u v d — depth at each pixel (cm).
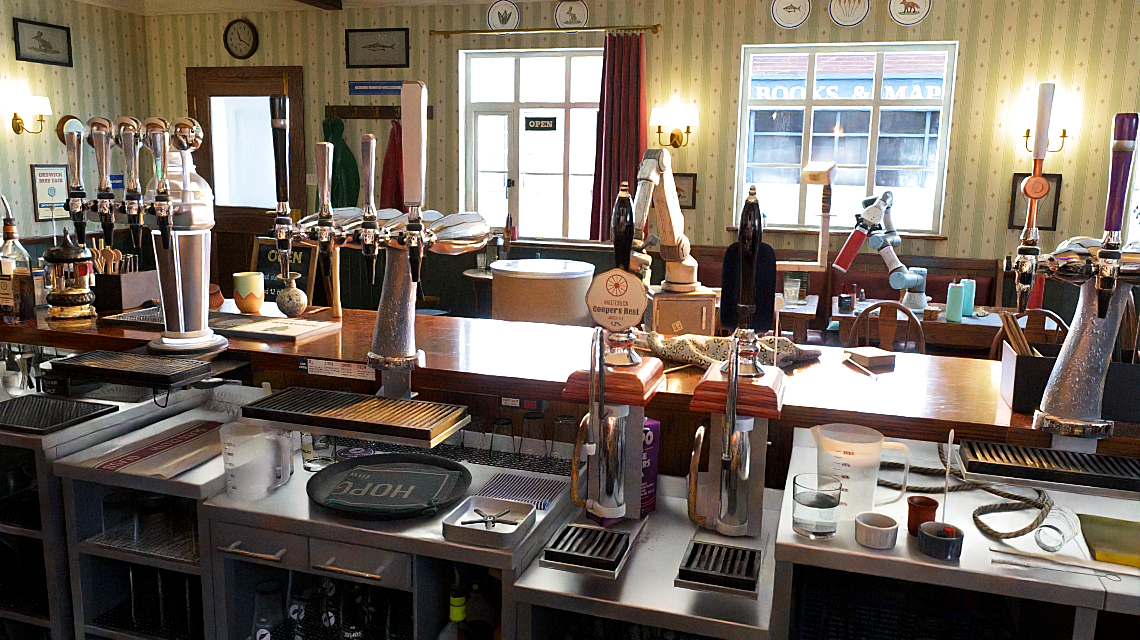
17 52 577.4
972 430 154.1
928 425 156.2
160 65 683.8
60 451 193.7
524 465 203.0
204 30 666.5
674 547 175.4
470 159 628.7
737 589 144.8
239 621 192.1
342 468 196.4
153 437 203.6
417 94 155.2
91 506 199.7
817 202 563.8
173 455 192.4
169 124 181.2
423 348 204.4
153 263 707.8
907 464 148.8
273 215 671.9
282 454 176.1
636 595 155.6
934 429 156.0
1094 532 146.9
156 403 213.1
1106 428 145.5
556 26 583.0
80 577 194.8
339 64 636.3
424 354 187.6
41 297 246.5
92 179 644.5
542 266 470.6
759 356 191.5
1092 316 144.4
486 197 634.0
